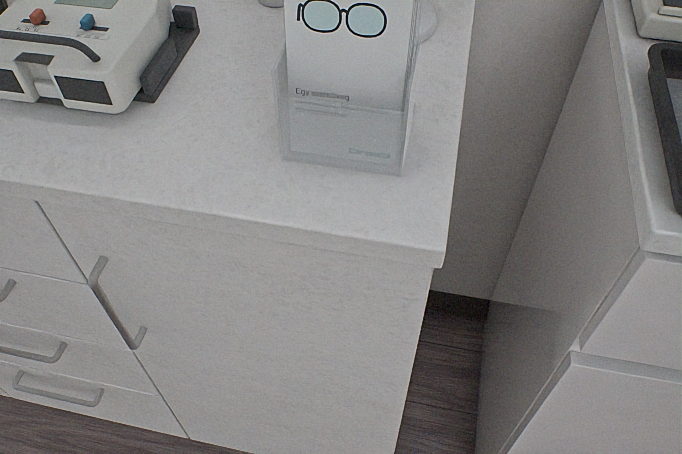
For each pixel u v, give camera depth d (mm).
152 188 519
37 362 966
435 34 667
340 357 697
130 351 832
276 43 659
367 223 491
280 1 698
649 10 553
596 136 658
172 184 522
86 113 585
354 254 524
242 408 920
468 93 902
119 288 680
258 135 561
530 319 853
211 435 1079
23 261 680
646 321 532
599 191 614
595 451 793
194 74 624
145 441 1213
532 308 851
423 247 476
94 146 554
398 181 521
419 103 589
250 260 569
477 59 852
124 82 550
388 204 504
